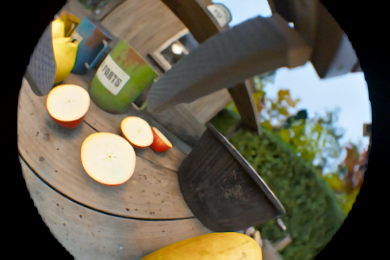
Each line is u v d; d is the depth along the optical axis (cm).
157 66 94.1
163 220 13.0
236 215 13.5
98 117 15.7
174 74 5.5
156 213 12.2
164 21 68.6
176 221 13.4
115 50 13.8
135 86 19.9
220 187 15.9
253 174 12.9
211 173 18.0
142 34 69.3
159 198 15.4
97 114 15.8
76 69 11.9
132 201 10.9
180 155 38.6
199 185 18.8
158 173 20.8
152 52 84.2
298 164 73.0
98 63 22.2
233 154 15.7
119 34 59.0
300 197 52.9
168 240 8.9
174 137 48.5
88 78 17.6
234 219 13.7
